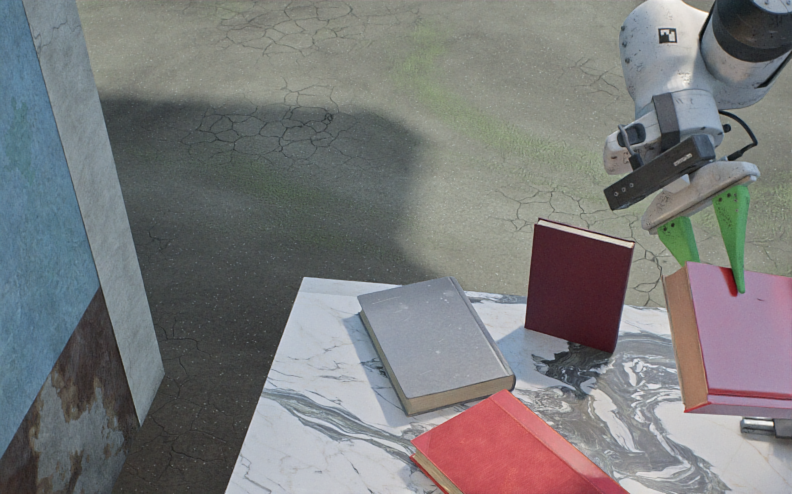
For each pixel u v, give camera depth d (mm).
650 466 1299
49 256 1907
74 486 2107
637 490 1269
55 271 1938
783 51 1028
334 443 1331
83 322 2086
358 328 1504
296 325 1510
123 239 2257
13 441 1826
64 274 1978
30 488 1907
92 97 2034
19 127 1751
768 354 1037
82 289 2067
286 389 1407
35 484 1927
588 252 1364
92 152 2055
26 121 1774
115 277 2229
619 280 1371
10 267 1763
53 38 1847
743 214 1035
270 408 1380
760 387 1016
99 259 2134
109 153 2141
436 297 1500
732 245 1037
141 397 2451
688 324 1005
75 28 1933
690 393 999
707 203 1066
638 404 1383
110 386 2257
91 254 2096
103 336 2195
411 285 1522
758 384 1016
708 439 1334
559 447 1275
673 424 1354
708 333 999
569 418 1363
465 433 1294
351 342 1481
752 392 1008
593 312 1426
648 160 1113
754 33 1008
